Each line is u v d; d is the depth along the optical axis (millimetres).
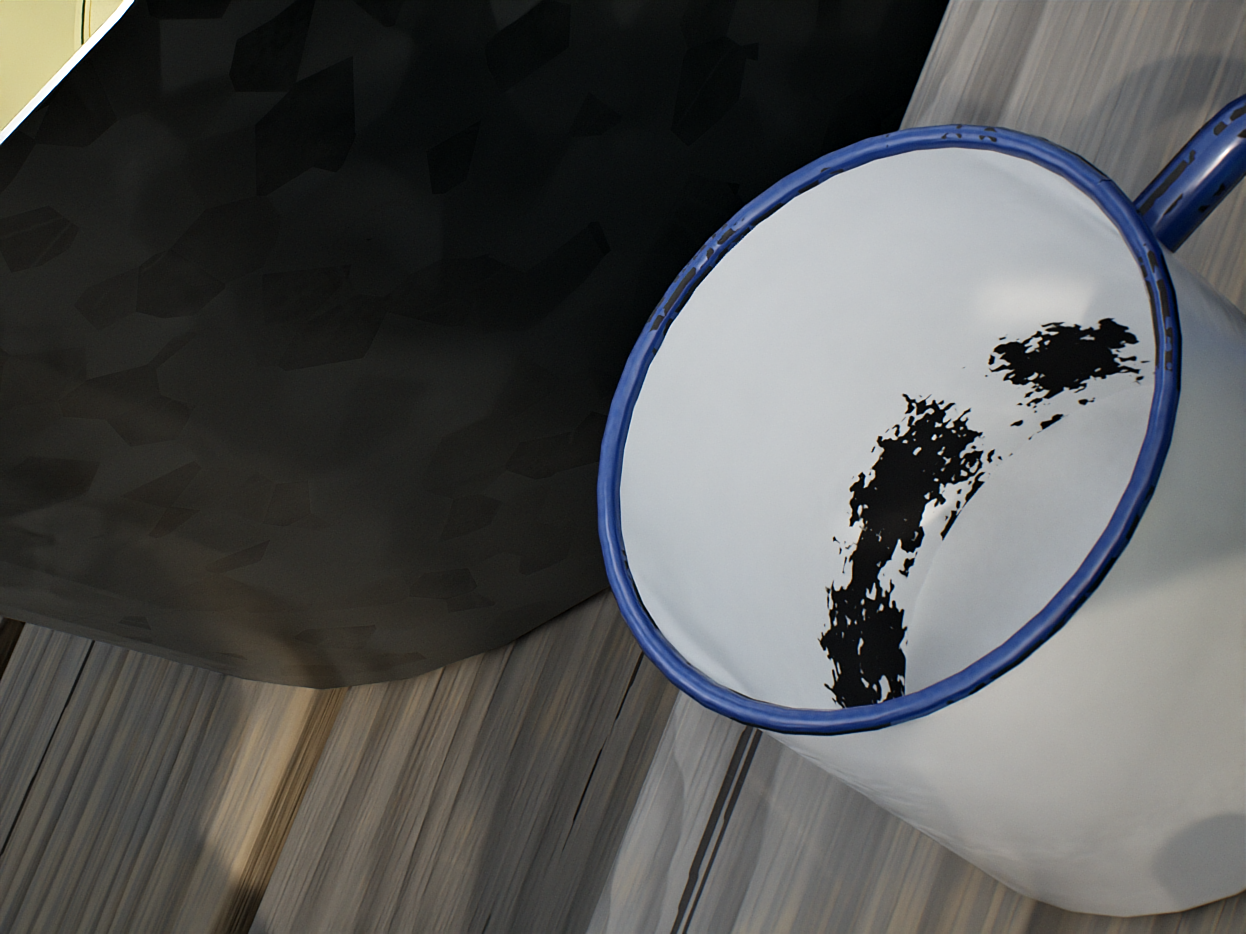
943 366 517
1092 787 457
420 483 736
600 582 793
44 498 700
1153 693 446
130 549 729
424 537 754
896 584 530
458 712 815
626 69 686
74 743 885
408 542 754
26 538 718
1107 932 498
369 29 639
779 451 507
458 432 727
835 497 517
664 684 782
